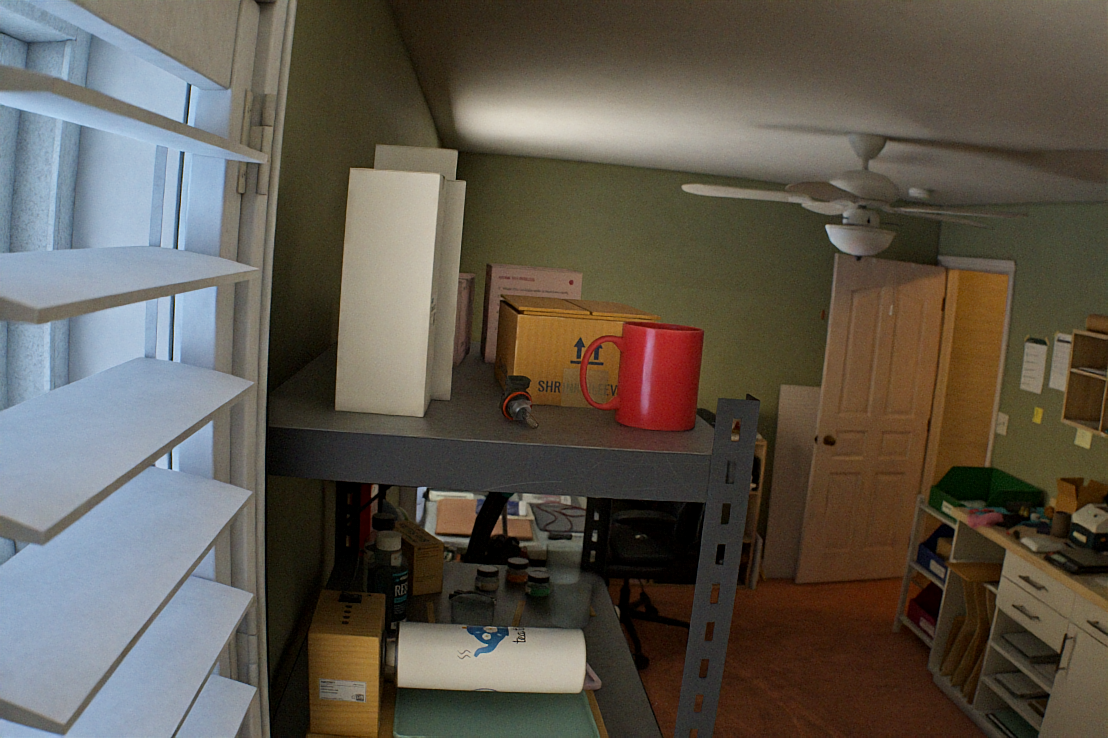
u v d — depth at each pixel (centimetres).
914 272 550.8
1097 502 369.4
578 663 98.1
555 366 98.9
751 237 556.6
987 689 375.2
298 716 100.5
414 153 102.5
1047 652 346.7
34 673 32.9
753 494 555.3
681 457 81.3
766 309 563.7
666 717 386.0
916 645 472.5
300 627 134.4
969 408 585.0
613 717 108.2
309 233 124.3
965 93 216.0
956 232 543.3
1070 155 280.1
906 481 572.3
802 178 508.8
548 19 195.3
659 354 89.3
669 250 553.8
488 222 542.7
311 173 121.2
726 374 567.4
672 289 557.2
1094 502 369.2
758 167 477.0
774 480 572.9
